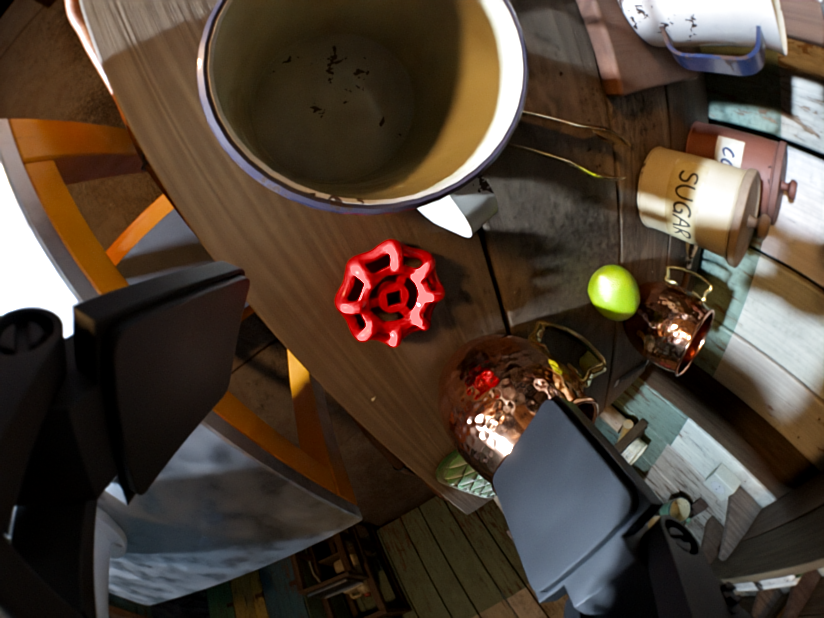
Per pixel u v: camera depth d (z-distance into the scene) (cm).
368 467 154.1
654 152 20.4
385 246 15.1
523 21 11.1
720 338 41.7
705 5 5.0
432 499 194.0
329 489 23.0
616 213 23.1
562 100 15.2
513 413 15.7
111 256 41.5
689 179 17.5
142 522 13.4
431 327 20.6
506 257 20.3
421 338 20.7
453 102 9.5
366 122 11.9
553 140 16.8
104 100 29.3
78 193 38.2
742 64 6.1
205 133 8.9
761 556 23.8
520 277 21.9
